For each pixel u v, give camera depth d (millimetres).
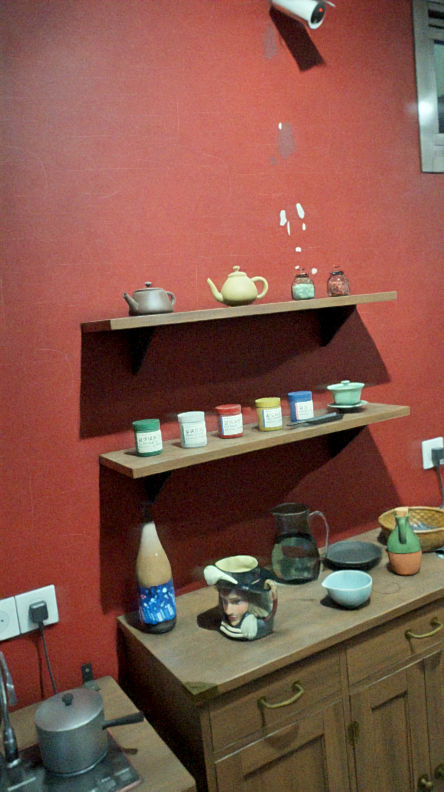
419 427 1979
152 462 1321
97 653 1489
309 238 1720
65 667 1452
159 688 1357
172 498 1562
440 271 1981
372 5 1777
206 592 1589
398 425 1933
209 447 1413
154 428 1381
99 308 1438
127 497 1502
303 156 1693
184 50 1502
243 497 1667
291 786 1320
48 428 1398
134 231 1468
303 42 1669
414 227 1913
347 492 1847
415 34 1856
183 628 1417
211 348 1590
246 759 1249
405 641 1453
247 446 1423
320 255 1742
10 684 1084
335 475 1820
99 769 1172
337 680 1356
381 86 1813
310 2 1505
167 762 1184
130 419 1493
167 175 1501
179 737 1299
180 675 1232
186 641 1359
